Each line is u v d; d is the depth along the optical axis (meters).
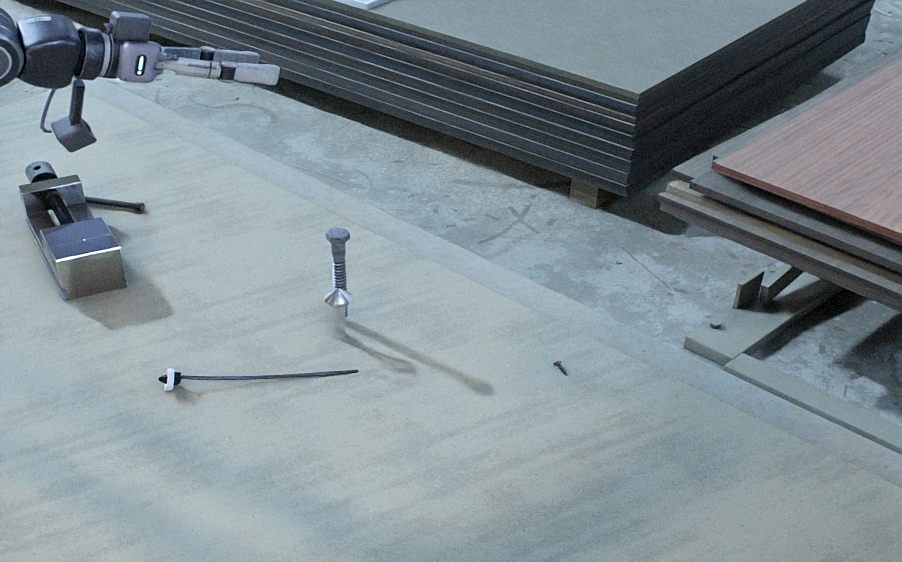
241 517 1.051
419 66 3.073
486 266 1.397
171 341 1.246
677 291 2.775
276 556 1.016
